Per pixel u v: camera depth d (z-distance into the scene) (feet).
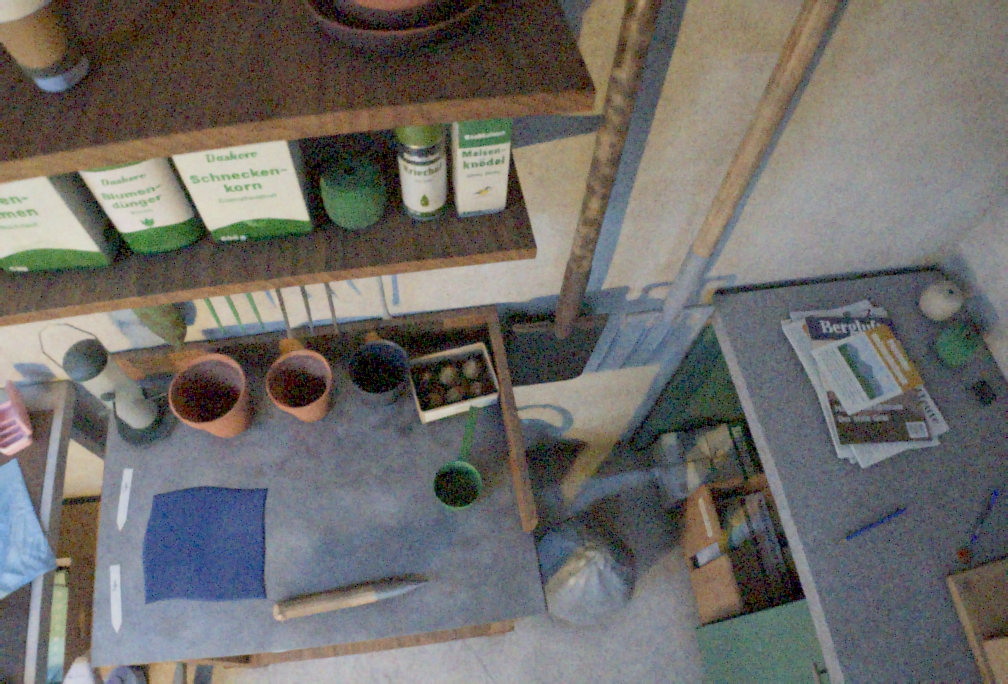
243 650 3.211
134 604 3.295
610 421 6.253
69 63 1.448
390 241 2.505
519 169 2.989
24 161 1.390
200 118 1.446
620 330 4.075
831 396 3.790
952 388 3.906
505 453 3.808
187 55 1.569
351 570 3.447
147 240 2.357
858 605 3.228
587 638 5.856
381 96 1.488
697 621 5.939
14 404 3.545
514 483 3.719
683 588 6.097
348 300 3.721
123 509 3.551
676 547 6.299
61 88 1.491
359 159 2.402
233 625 3.272
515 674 5.685
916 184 3.522
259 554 3.466
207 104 1.471
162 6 1.688
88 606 5.300
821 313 4.115
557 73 1.548
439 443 3.829
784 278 4.294
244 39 1.602
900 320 4.161
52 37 1.365
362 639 3.268
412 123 1.528
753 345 4.027
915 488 3.563
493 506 3.649
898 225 3.900
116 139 1.412
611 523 6.414
